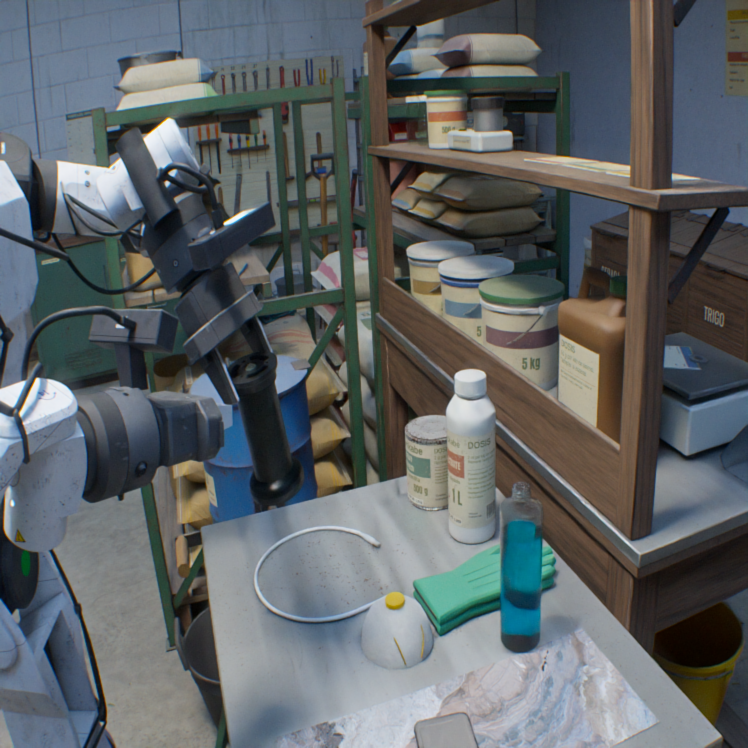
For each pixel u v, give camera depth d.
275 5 5.087
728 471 1.233
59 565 0.957
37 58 4.525
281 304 2.185
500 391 1.458
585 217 5.690
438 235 2.580
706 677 1.391
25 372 0.639
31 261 0.830
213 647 2.104
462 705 0.884
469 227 2.442
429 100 1.757
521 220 2.506
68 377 4.668
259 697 0.913
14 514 0.580
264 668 0.963
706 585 1.170
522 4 5.811
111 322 0.689
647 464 1.031
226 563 1.196
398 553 1.200
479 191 2.407
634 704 0.858
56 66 4.596
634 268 0.963
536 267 2.490
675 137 4.463
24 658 0.818
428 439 1.278
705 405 1.252
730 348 3.462
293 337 2.850
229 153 5.247
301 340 2.862
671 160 0.903
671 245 3.848
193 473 2.307
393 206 3.275
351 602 1.088
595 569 1.182
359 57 5.443
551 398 1.257
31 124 4.638
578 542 1.229
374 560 1.185
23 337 0.826
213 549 1.236
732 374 1.301
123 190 0.782
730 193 0.926
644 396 0.993
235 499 1.733
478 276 1.753
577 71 5.442
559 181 1.110
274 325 2.883
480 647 0.981
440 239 2.505
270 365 0.848
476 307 1.785
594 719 0.843
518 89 2.375
